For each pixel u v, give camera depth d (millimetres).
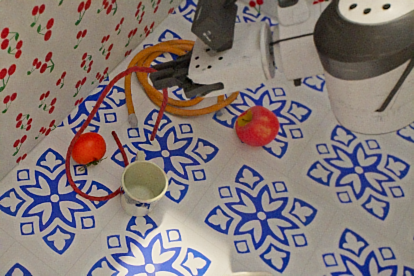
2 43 540
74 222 753
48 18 592
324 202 791
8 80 602
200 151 832
